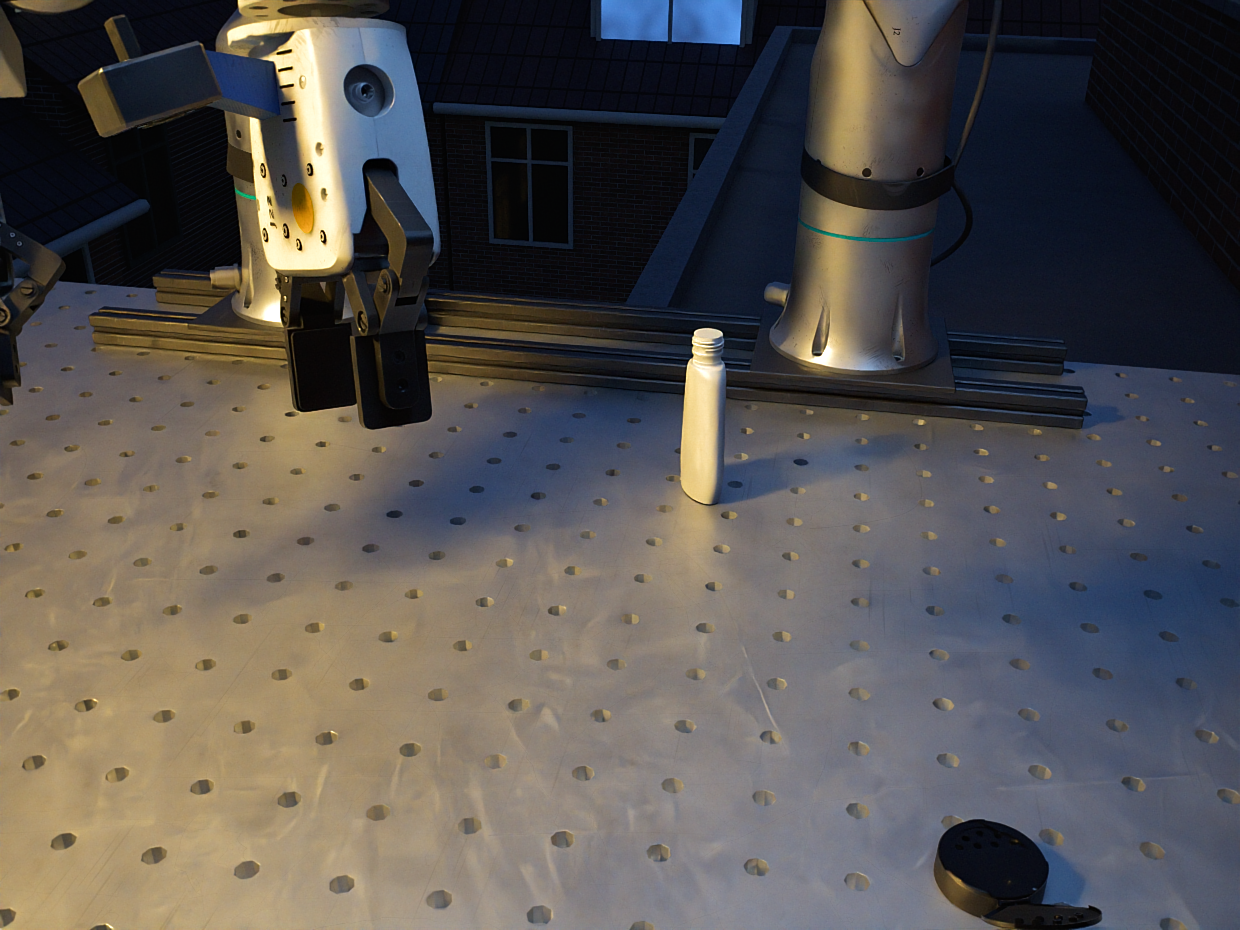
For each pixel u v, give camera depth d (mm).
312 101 485
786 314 1143
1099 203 4729
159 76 468
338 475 985
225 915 584
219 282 1201
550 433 1060
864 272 1068
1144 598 843
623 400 1125
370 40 489
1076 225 4451
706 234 4159
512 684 746
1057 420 1083
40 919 580
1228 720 726
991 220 4492
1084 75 7350
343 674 752
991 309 3634
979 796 665
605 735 705
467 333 1269
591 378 1146
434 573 857
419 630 795
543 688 743
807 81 7017
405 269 480
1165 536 919
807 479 992
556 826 640
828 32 1003
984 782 675
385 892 598
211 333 1197
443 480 980
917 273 1084
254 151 546
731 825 643
